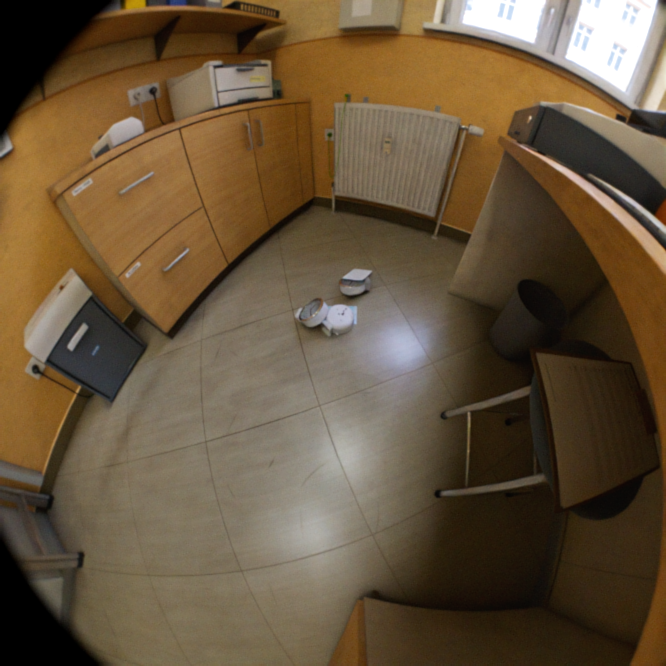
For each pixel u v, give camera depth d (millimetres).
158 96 314
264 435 633
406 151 946
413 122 802
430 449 678
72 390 380
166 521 380
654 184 190
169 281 632
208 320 842
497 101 651
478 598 387
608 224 78
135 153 277
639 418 232
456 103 730
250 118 606
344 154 1035
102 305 435
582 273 711
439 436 704
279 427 657
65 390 352
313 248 1179
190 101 393
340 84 752
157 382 642
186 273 705
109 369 507
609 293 646
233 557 389
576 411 235
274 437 636
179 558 322
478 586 414
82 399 446
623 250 68
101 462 380
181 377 679
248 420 650
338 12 373
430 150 907
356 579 422
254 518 481
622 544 238
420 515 556
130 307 702
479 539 512
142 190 371
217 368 730
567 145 245
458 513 563
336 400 736
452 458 665
